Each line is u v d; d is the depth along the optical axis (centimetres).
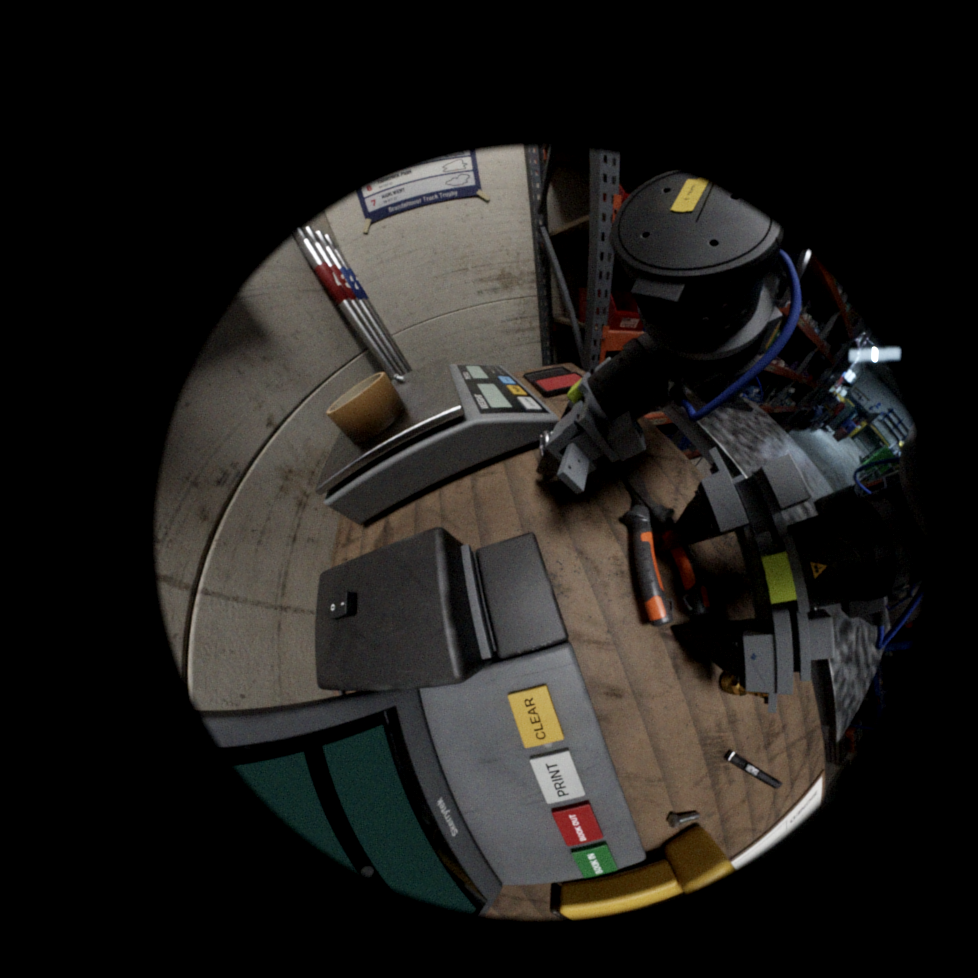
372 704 7.4
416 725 9.0
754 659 7.0
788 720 7.4
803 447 156.1
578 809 6.3
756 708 9.5
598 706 12.6
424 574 10.0
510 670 11.8
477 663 9.5
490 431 19.9
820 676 9.1
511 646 12.9
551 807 6.7
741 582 15.6
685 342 5.9
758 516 8.4
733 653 8.5
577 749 8.9
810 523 5.5
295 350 12.5
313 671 11.7
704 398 31.7
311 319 13.4
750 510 8.8
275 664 7.9
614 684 13.3
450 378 20.6
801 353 74.1
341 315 21.6
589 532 19.6
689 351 6.0
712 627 11.2
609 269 24.6
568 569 18.1
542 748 9.1
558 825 5.6
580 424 10.9
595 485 22.2
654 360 8.9
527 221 23.3
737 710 10.0
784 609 6.1
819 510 5.5
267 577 10.3
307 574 15.9
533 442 24.2
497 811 6.5
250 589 7.9
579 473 11.9
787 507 6.6
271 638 8.6
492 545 16.5
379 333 33.0
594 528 19.8
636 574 17.4
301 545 16.0
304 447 17.8
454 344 60.9
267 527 11.3
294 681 9.0
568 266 41.8
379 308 35.0
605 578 17.5
